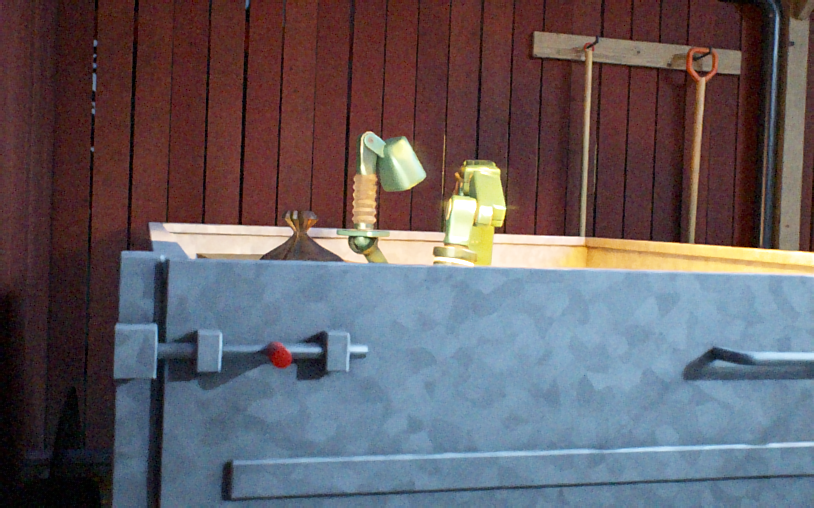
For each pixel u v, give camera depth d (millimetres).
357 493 733
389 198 3318
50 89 2853
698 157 3560
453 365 758
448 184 3375
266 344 705
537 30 3450
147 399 705
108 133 3062
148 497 707
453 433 759
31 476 2707
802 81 3643
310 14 3226
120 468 701
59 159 3024
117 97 3066
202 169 3145
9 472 2242
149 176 3099
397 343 745
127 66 3072
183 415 702
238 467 707
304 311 724
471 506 765
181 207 3130
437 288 752
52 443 3042
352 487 731
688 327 814
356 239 1361
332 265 729
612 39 3505
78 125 3037
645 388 804
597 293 790
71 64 3026
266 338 717
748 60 3688
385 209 3316
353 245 1376
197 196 3143
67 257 3039
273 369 719
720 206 3672
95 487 1323
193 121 3133
